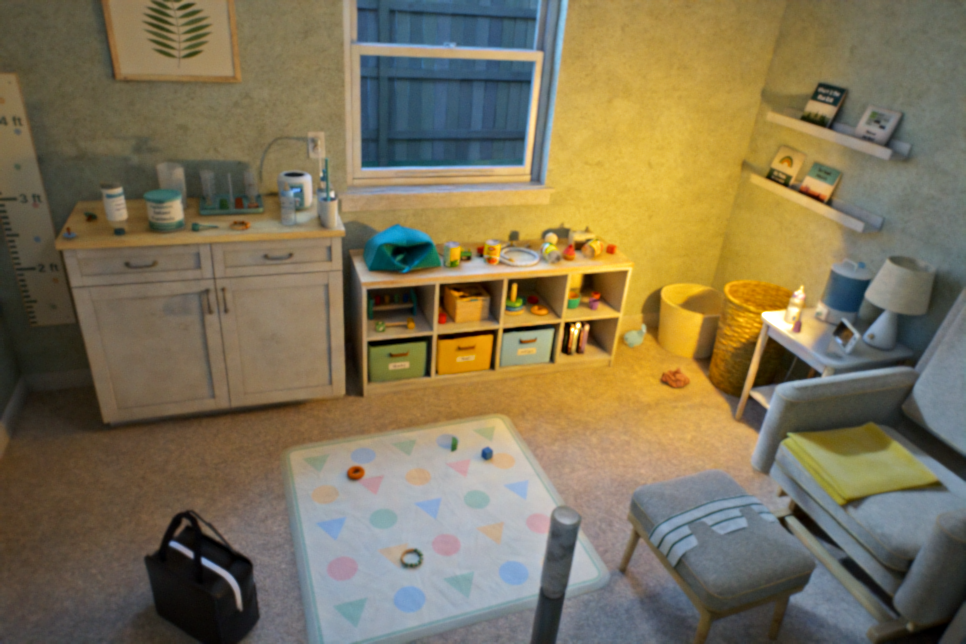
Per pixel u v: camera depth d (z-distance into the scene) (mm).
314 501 2582
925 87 2703
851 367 2744
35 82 2520
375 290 3357
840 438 2421
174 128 2744
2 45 2436
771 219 3568
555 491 2736
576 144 3351
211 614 1915
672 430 3170
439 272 3062
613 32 3135
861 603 2336
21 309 2893
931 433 2550
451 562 2370
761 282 3495
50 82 2535
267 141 2882
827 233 3229
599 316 3437
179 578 1921
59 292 2897
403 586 2265
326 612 2155
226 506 2536
